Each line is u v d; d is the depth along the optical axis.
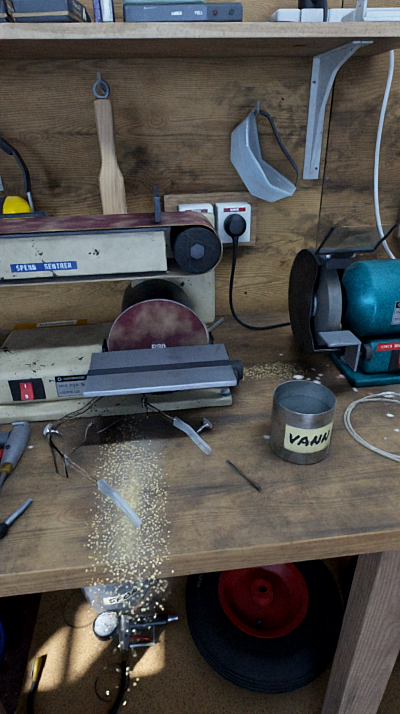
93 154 0.814
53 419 0.653
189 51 0.689
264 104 0.807
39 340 0.732
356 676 0.668
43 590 0.448
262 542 0.457
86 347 0.705
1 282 0.609
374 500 0.504
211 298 0.753
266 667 0.882
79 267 0.596
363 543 0.472
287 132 0.834
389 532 0.468
